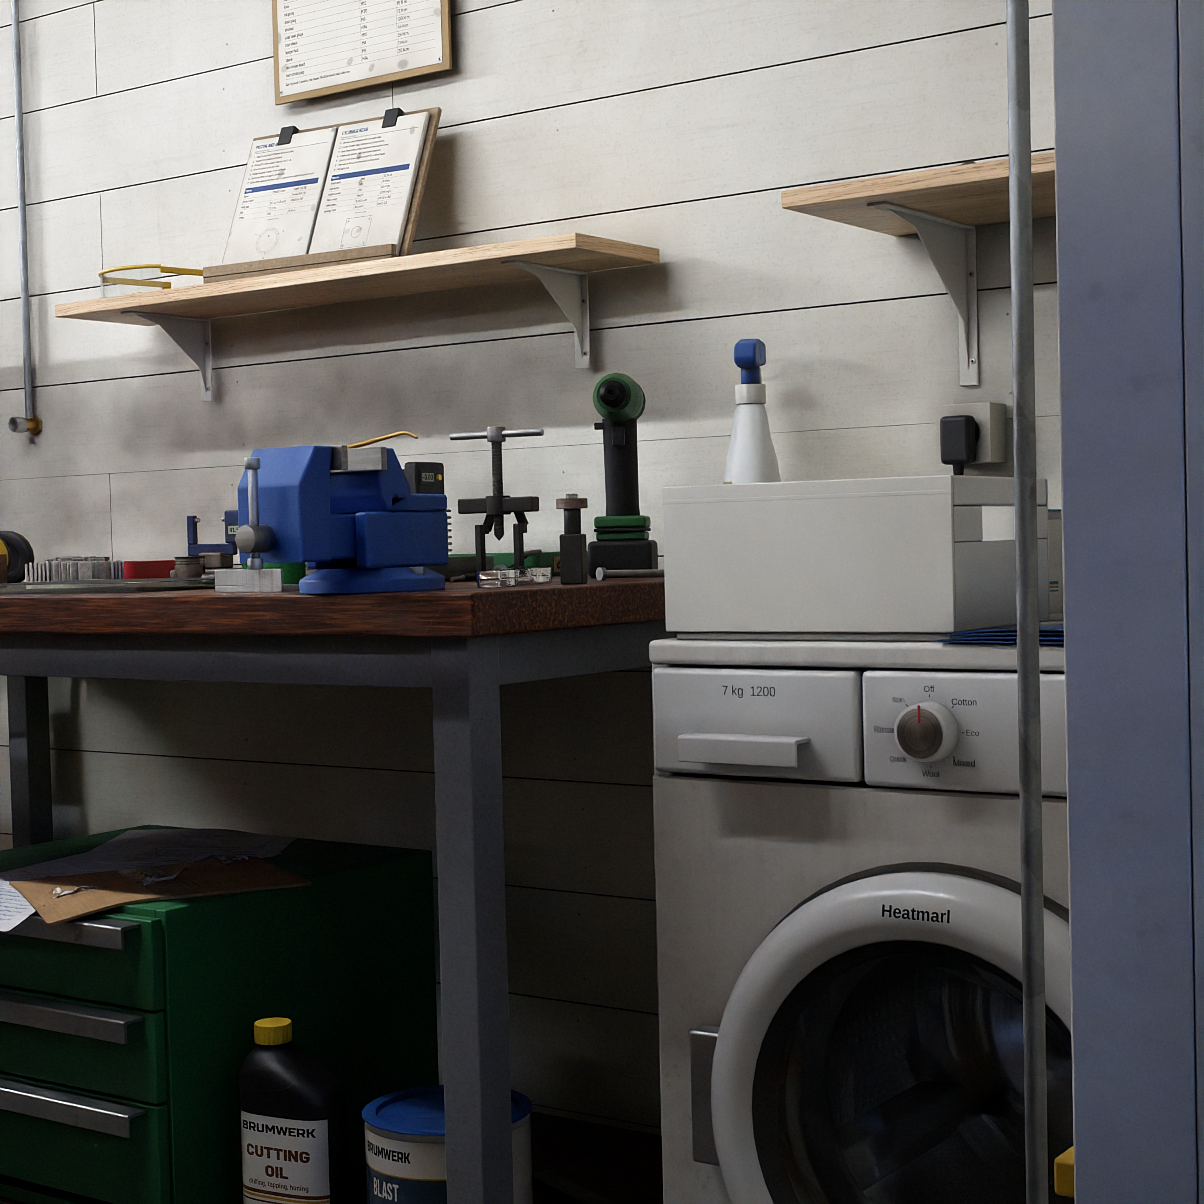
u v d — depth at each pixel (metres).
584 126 2.466
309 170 2.618
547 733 2.538
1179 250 0.886
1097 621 0.915
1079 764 0.923
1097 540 0.913
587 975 2.516
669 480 2.413
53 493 3.085
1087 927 0.924
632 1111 2.484
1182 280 0.886
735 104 2.337
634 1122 2.488
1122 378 0.903
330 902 2.279
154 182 2.924
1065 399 0.920
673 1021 1.785
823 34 2.265
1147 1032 0.909
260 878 2.236
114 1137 2.104
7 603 2.079
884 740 1.645
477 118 2.564
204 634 1.909
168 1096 2.078
